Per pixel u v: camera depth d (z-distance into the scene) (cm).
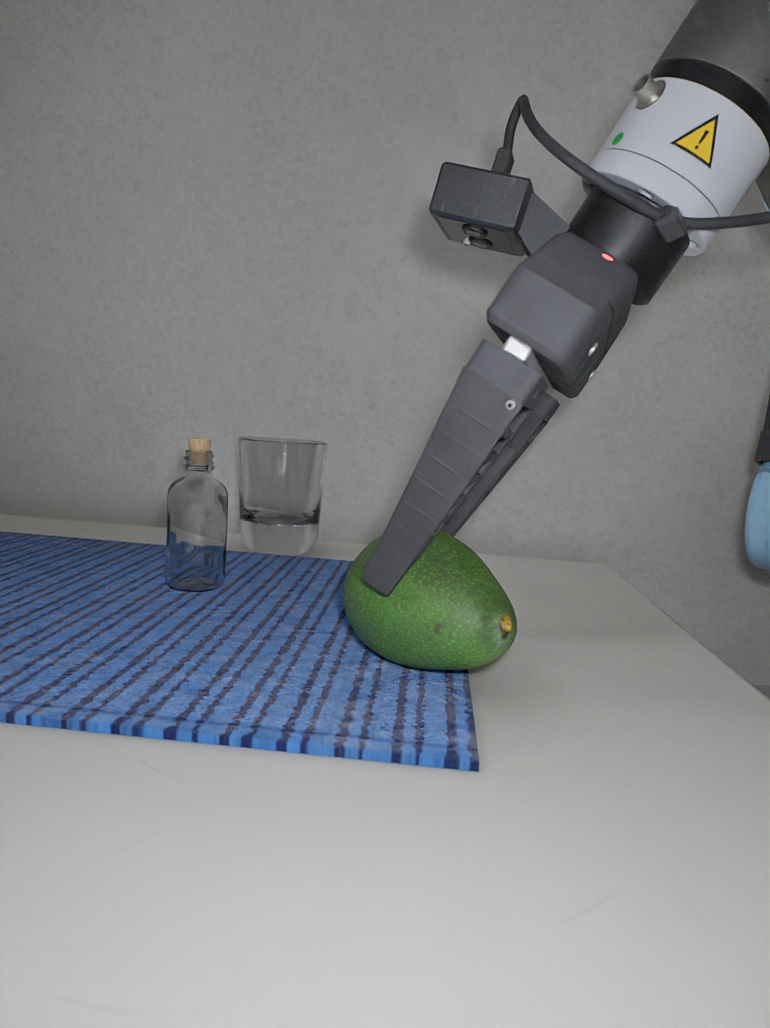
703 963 16.4
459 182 29.7
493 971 15.7
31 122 68.7
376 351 69.2
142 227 69.3
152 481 72.8
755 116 25.8
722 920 17.9
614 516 69.6
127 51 67.1
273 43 65.9
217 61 66.6
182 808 21.2
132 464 72.7
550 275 23.7
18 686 28.2
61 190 69.4
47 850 18.8
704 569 69.7
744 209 64.8
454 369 68.8
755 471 68.0
